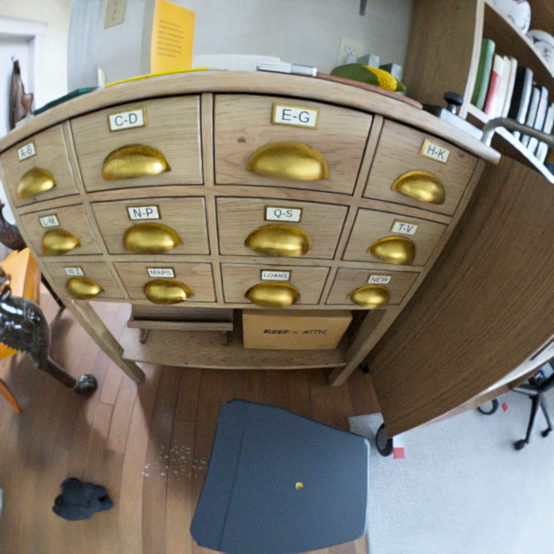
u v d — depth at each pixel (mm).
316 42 379
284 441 314
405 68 388
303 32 358
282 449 304
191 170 236
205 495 235
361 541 377
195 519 203
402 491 494
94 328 458
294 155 219
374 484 524
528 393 613
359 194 273
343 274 376
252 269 355
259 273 362
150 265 332
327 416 710
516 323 223
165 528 365
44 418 483
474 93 269
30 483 259
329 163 243
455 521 352
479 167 232
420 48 302
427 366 424
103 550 216
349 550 356
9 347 331
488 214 277
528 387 623
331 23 333
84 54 265
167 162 223
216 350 656
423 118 184
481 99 263
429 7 186
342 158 238
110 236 284
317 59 416
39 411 492
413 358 477
